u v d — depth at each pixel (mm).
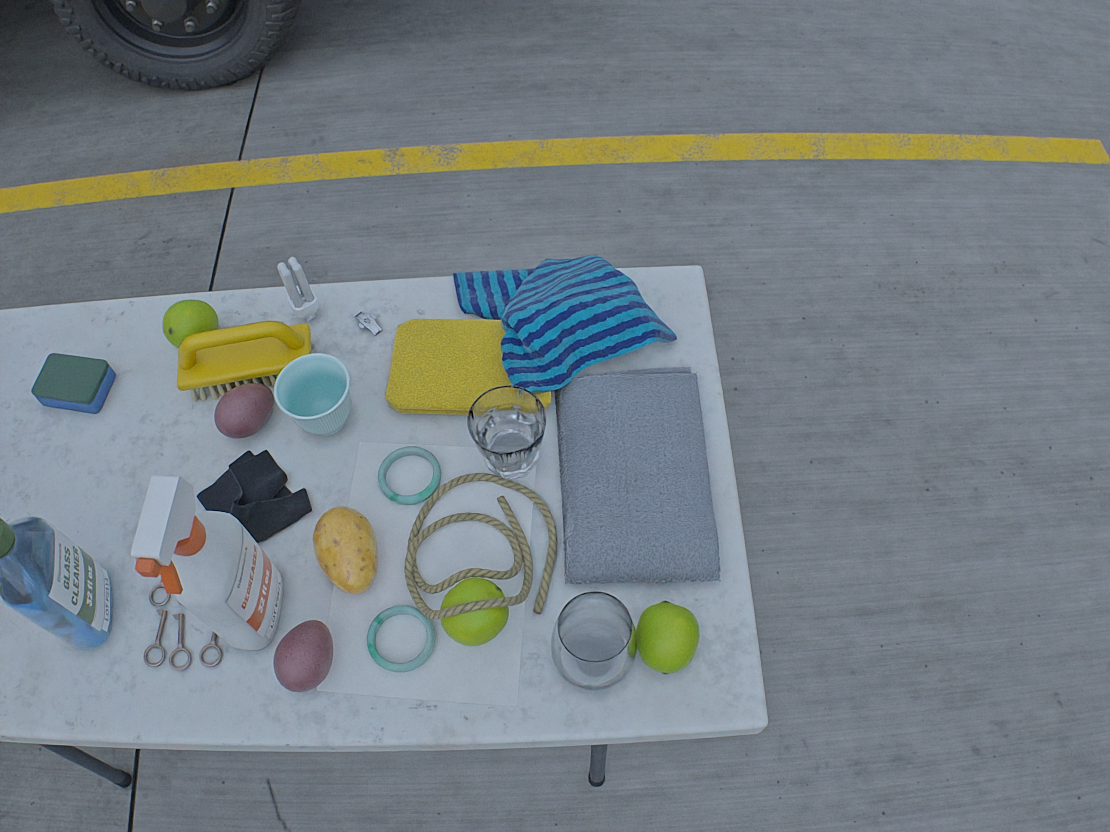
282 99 2477
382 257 2169
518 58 2533
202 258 2187
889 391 1953
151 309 1180
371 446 1068
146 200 2298
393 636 953
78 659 940
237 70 2439
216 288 2137
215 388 1113
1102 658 1637
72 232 2253
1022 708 1598
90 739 898
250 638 909
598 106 2421
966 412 1923
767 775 1561
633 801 1546
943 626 1687
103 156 2395
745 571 982
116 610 969
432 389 1071
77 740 900
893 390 1954
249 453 1065
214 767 1581
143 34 2380
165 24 2339
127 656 942
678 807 1539
